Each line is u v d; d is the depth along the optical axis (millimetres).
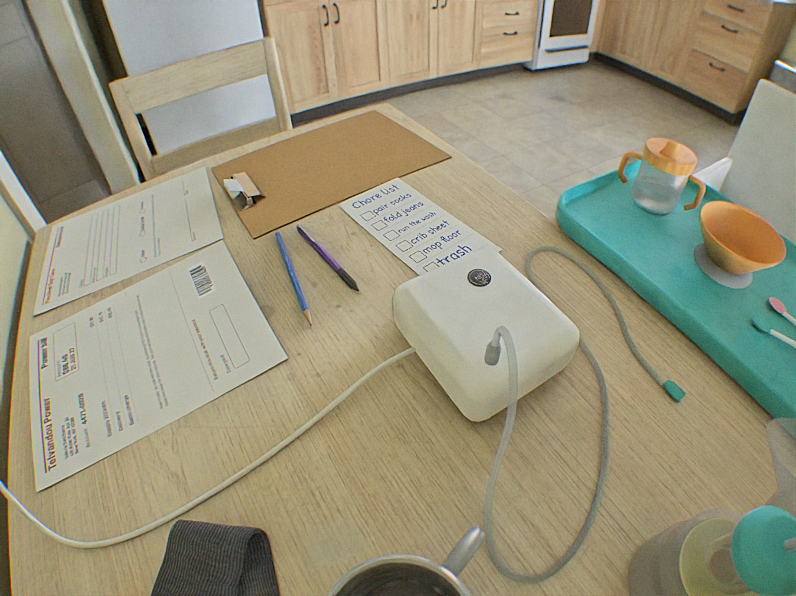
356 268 477
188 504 291
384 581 248
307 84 2183
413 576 239
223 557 256
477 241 502
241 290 453
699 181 483
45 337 406
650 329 410
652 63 2779
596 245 470
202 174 629
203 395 365
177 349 401
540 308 358
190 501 297
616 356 389
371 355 398
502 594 254
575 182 1911
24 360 385
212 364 389
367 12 2077
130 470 311
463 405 331
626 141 2223
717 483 294
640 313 425
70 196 1672
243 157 658
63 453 314
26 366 380
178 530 266
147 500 294
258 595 248
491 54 2674
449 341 338
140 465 315
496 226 525
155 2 1433
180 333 415
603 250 463
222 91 1862
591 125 2349
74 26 1224
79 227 553
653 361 383
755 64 2166
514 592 254
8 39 1143
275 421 350
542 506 297
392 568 212
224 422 348
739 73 2232
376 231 519
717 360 370
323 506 301
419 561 195
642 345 396
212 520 288
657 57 2718
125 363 388
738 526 171
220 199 582
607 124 2369
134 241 524
